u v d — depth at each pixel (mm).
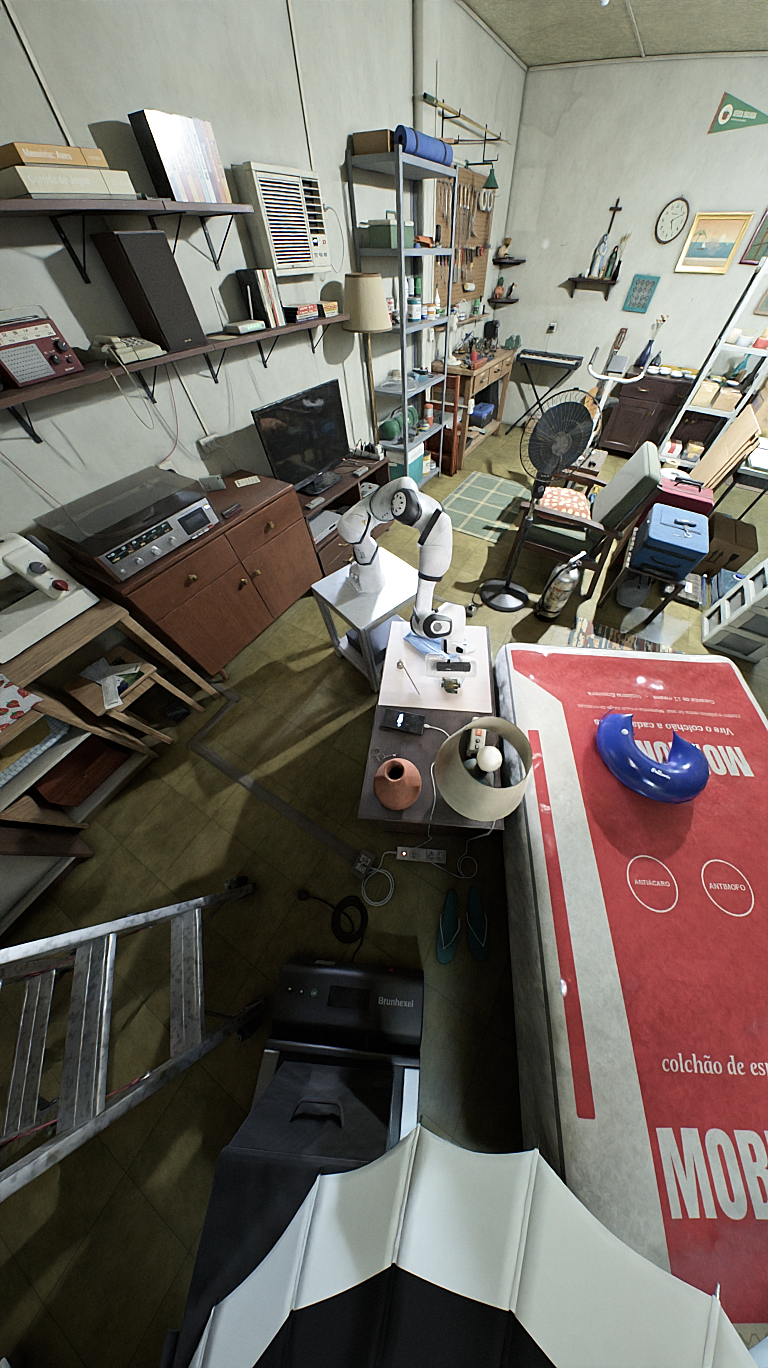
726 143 2157
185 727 1697
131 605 1274
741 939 660
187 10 899
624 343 3252
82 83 817
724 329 2135
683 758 812
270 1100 778
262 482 1656
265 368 1664
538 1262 394
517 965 766
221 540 1422
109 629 1538
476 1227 442
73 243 952
